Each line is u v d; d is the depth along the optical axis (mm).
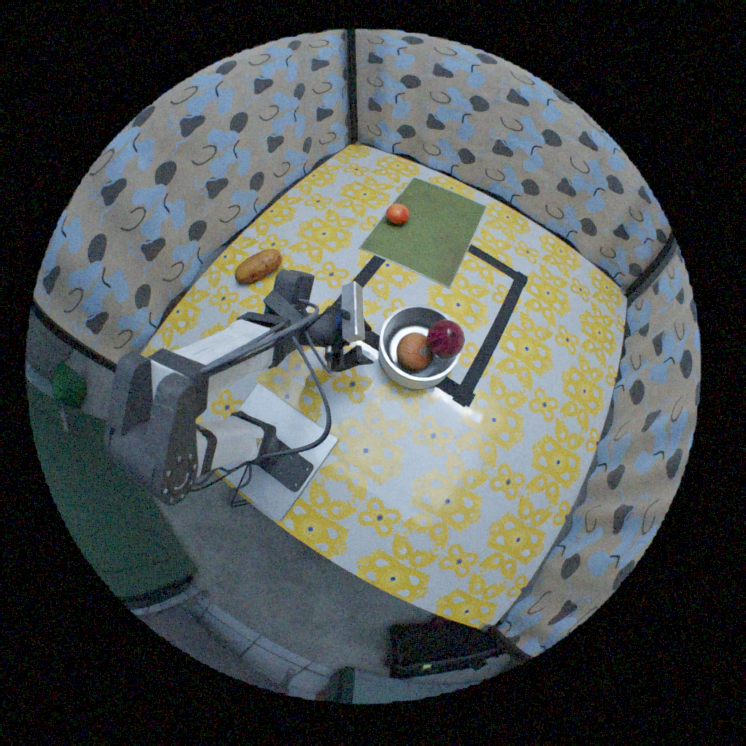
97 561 497
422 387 646
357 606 1110
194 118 424
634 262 656
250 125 584
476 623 491
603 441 604
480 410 655
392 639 980
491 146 712
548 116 479
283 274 455
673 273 439
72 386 1260
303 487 591
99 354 551
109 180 341
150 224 532
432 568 548
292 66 487
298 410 659
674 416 338
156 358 254
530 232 824
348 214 834
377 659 989
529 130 580
